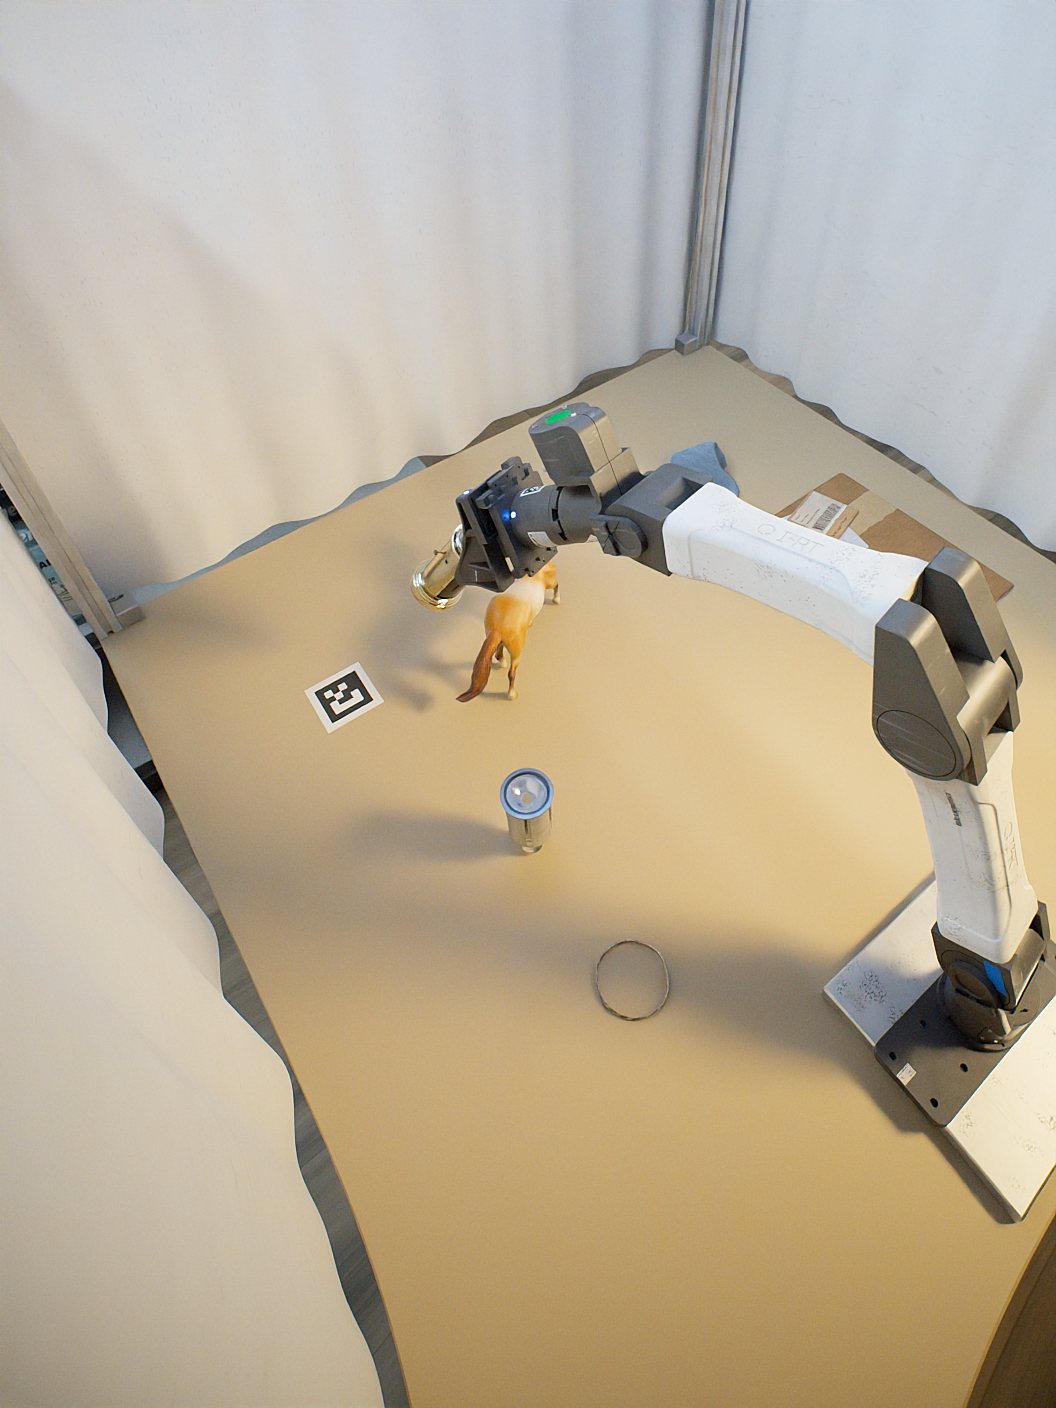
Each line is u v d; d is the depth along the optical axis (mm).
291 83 929
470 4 1008
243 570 1197
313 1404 481
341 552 1216
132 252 928
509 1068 767
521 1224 691
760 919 852
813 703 1024
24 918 383
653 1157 718
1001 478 1203
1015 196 1020
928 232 1126
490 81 1077
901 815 924
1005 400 1133
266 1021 1523
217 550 1200
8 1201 253
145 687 1064
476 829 925
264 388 1108
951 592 572
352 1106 749
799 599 615
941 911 684
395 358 1229
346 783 966
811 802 937
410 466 1811
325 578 1183
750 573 638
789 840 908
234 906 873
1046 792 937
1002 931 650
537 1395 638
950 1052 744
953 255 1113
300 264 1057
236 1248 418
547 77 1112
